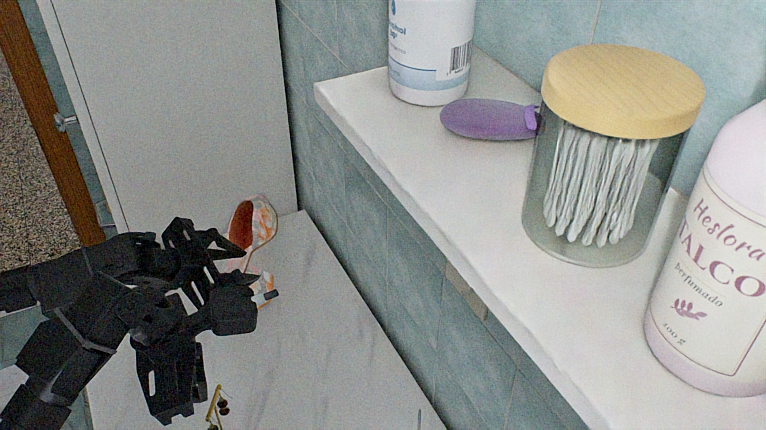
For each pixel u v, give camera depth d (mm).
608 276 334
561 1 449
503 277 333
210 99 1084
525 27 493
